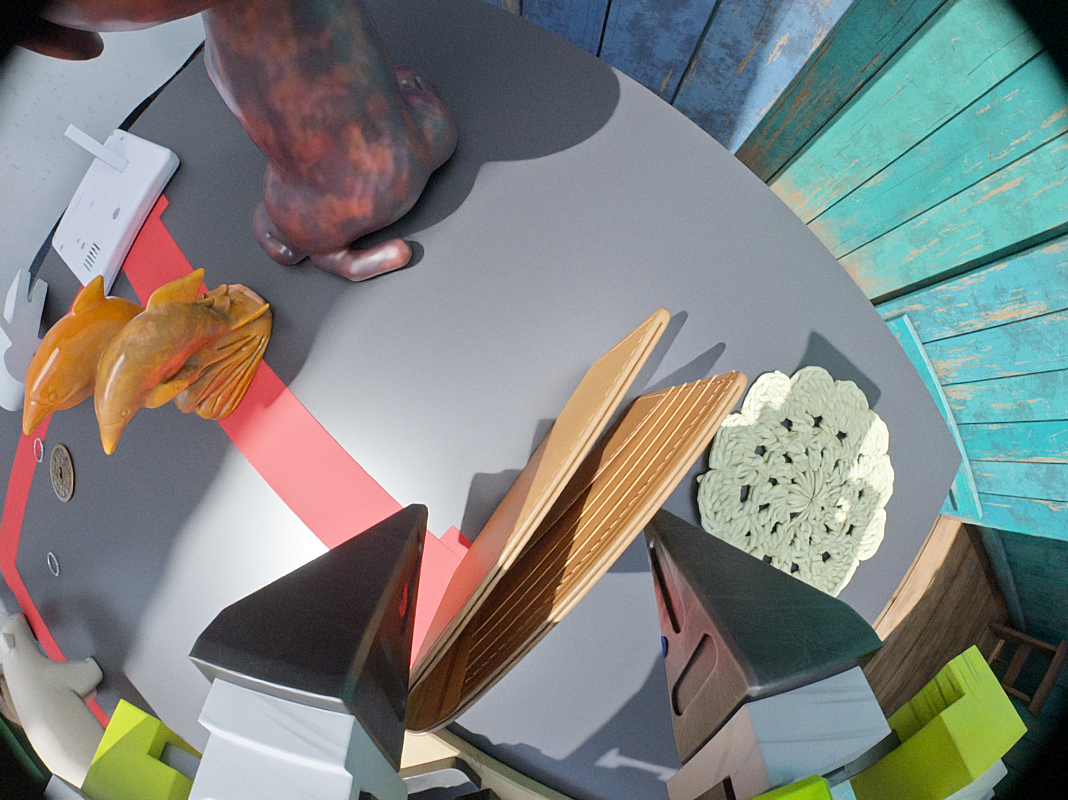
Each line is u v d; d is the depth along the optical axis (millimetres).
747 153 882
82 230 157
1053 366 356
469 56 184
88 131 153
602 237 179
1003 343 473
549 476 89
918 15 259
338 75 93
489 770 151
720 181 182
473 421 173
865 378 178
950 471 177
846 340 179
